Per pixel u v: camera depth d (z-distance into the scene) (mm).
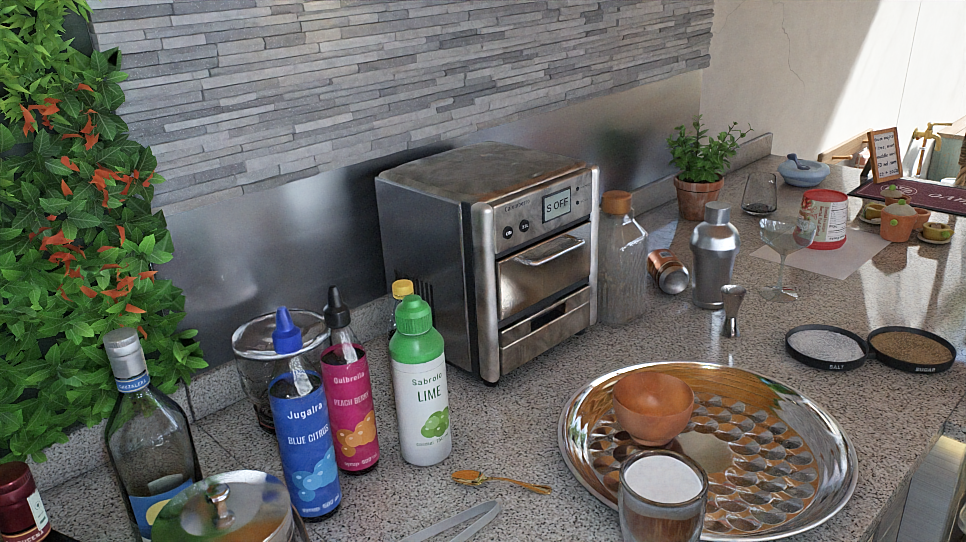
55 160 910
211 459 1081
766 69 2254
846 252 1659
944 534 1202
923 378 1195
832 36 2528
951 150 3692
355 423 990
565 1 1502
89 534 953
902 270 1563
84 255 944
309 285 1266
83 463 1060
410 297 973
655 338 1346
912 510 1211
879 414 1113
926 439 1056
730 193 2059
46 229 909
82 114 903
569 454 1022
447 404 1033
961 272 1542
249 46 1058
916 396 1151
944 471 1152
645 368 1207
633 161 1865
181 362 1083
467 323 1186
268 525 735
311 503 932
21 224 885
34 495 585
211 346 1165
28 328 942
